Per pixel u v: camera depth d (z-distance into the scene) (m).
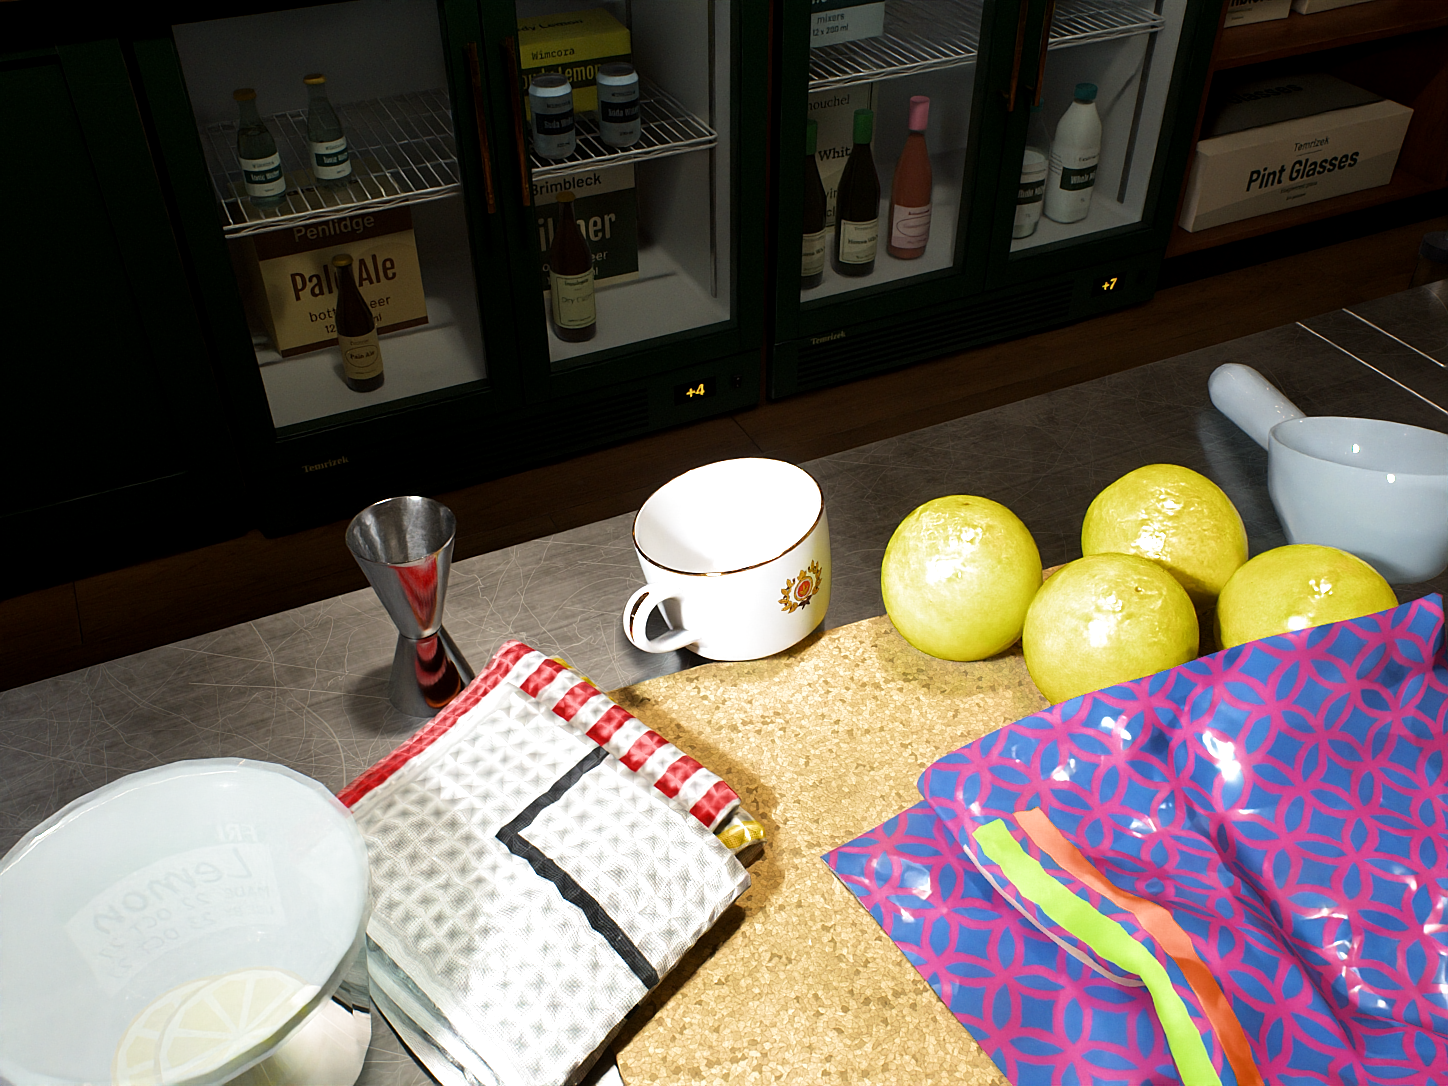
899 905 0.481
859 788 0.526
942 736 0.548
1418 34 2.811
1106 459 0.712
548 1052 0.421
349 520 2.144
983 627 0.545
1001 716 0.557
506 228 1.958
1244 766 0.509
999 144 2.273
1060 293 2.553
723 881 0.461
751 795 0.523
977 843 0.483
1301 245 2.864
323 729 0.558
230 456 1.968
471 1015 0.428
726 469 0.607
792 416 2.380
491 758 0.497
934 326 2.457
